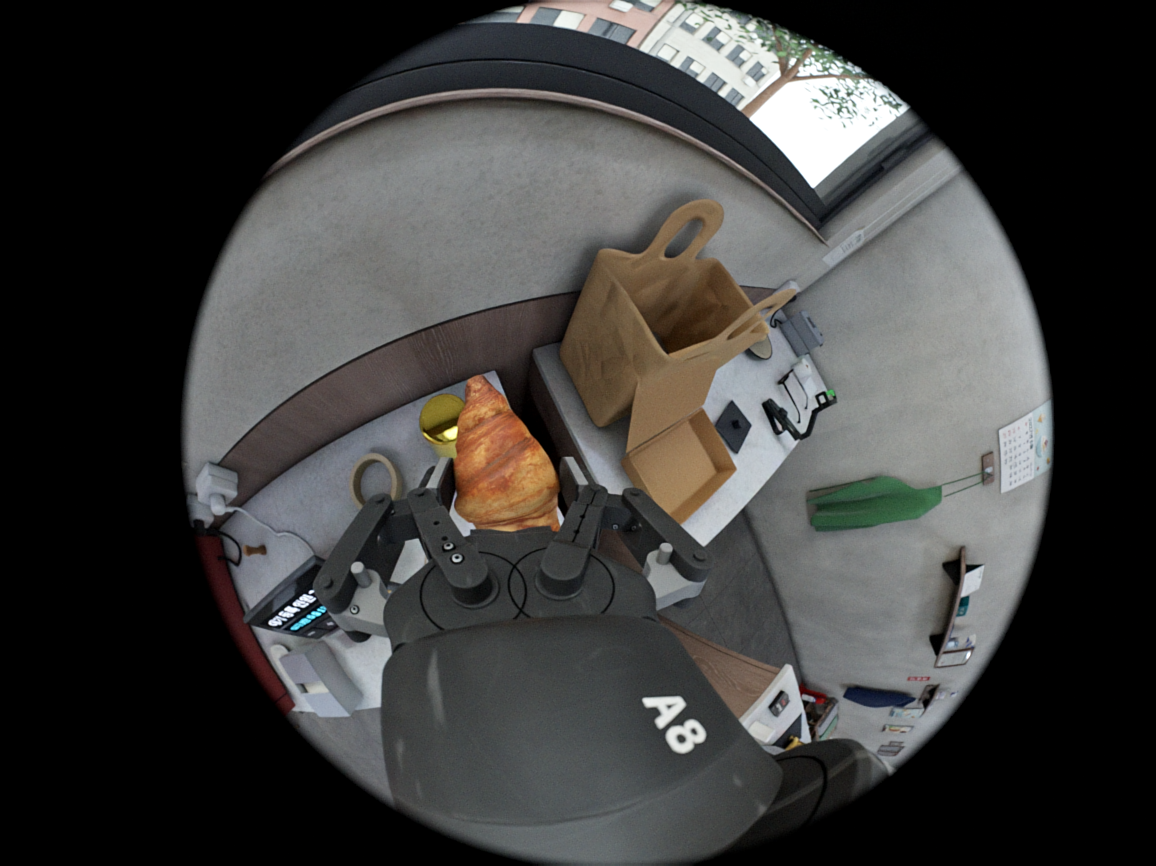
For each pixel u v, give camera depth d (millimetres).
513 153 111
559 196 175
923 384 520
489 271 224
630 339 265
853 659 940
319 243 65
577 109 89
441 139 68
